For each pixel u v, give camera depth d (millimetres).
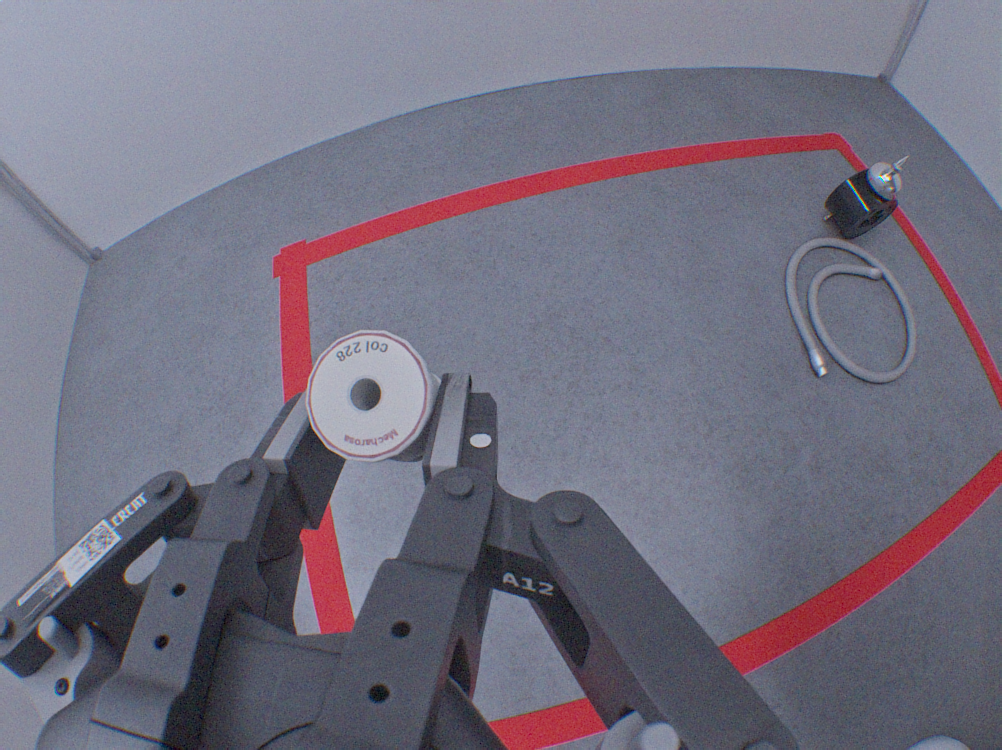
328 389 93
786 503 380
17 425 385
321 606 373
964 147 569
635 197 539
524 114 623
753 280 481
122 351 512
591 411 433
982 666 252
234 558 58
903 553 338
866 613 321
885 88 688
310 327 495
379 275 516
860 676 294
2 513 316
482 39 559
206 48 415
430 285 504
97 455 449
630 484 403
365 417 92
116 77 374
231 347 495
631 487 402
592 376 448
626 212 530
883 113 638
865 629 315
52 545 393
